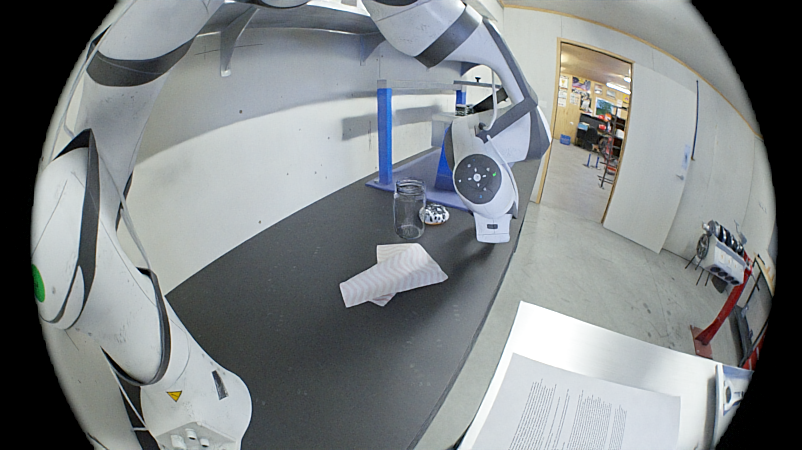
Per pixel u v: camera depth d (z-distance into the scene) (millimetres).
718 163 1144
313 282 512
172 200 420
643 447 160
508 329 1489
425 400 313
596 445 206
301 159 737
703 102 976
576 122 7322
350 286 495
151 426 139
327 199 847
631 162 2036
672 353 286
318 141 770
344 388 326
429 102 1293
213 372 233
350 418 287
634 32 1176
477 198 357
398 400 314
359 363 363
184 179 434
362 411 297
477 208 377
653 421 190
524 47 2175
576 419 253
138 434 142
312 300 470
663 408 199
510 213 446
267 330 401
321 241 637
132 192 316
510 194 386
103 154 85
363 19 524
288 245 621
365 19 526
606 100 6248
